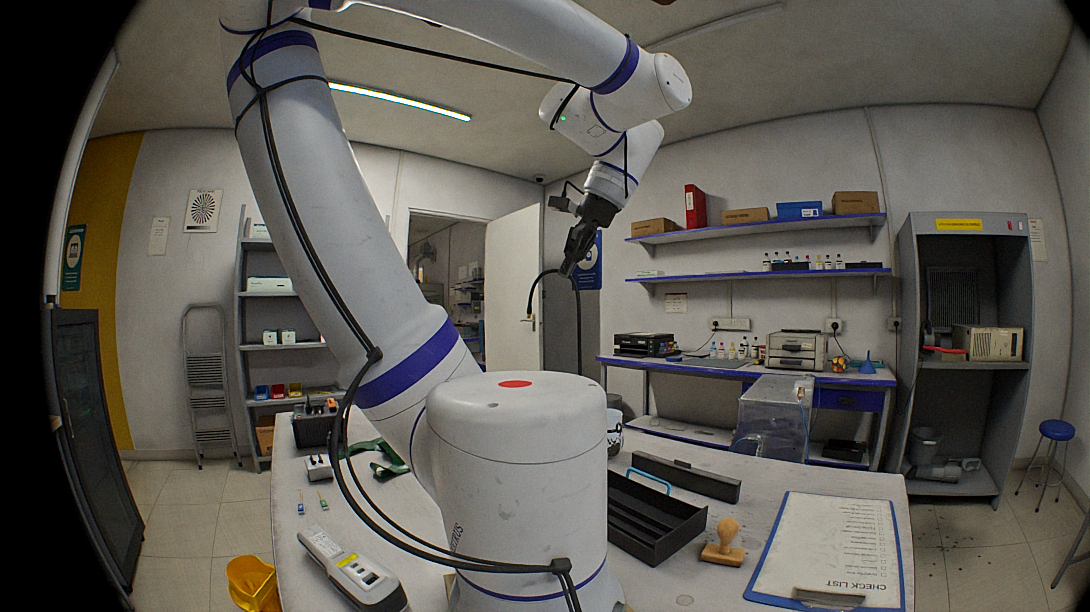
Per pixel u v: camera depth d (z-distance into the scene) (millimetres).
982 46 589
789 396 1016
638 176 648
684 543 445
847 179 1911
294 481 488
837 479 570
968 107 1133
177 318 1165
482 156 3019
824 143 1987
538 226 2826
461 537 225
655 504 564
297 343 1805
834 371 1675
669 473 708
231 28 110
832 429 2027
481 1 243
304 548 297
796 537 413
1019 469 923
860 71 1370
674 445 869
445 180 3002
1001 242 1077
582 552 241
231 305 1571
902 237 1546
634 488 603
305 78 212
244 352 1654
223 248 1486
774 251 2320
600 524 264
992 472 950
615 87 414
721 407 2614
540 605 220
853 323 1953
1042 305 909
